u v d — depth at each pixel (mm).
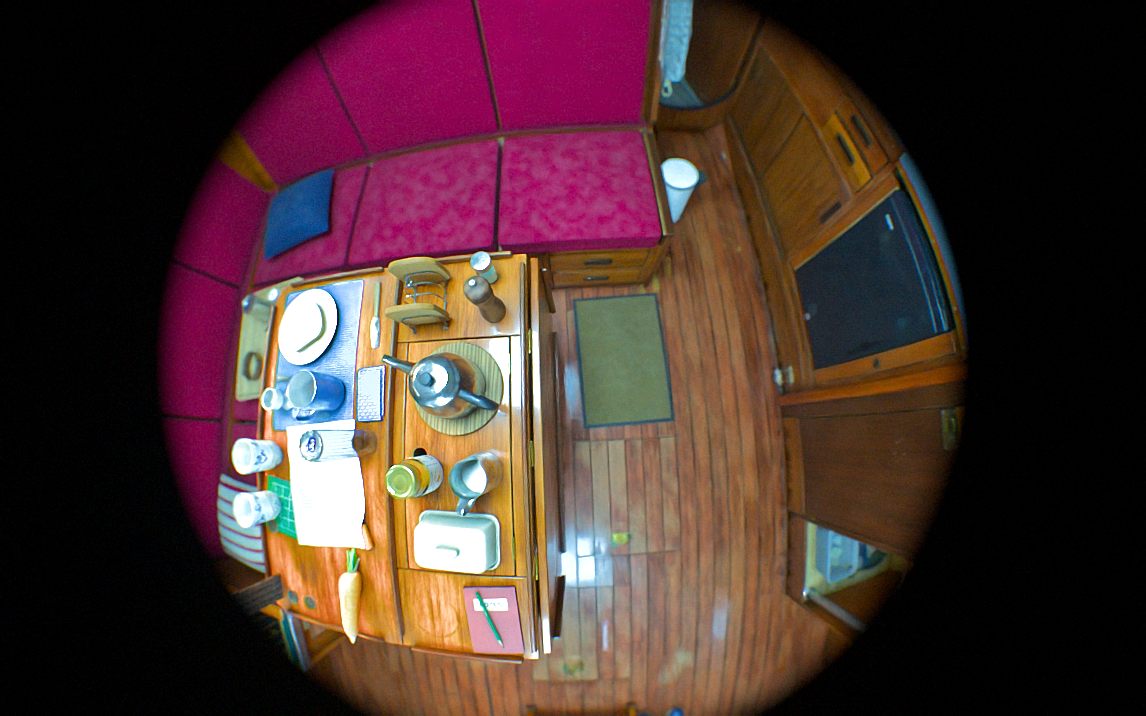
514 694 1066
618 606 1142
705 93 1498
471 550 485
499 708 1049
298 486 574
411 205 1033
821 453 988
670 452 1259
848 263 831
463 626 509
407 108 944
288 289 677
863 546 965
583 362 1340
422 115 981
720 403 1287
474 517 544
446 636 505
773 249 1256
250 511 510
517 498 556
